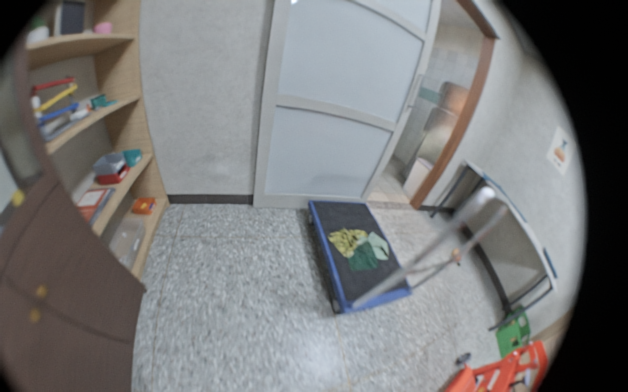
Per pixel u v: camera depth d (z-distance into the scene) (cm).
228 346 66.1
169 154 93.0
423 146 166.6
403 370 58.0
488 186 110.4
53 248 22.7
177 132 84.3
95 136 60.2
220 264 94.8
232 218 119.4
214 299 80.7
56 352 13.9
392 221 140.0
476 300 84.1
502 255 89.1
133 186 100.7
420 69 57.7
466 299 86.0
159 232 102.7
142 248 84.2
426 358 60.3
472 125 81.1
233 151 98.5
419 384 49.9
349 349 68.9
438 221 153.9
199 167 103.0
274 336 72.1
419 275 102.2
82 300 30.6
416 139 222.0
